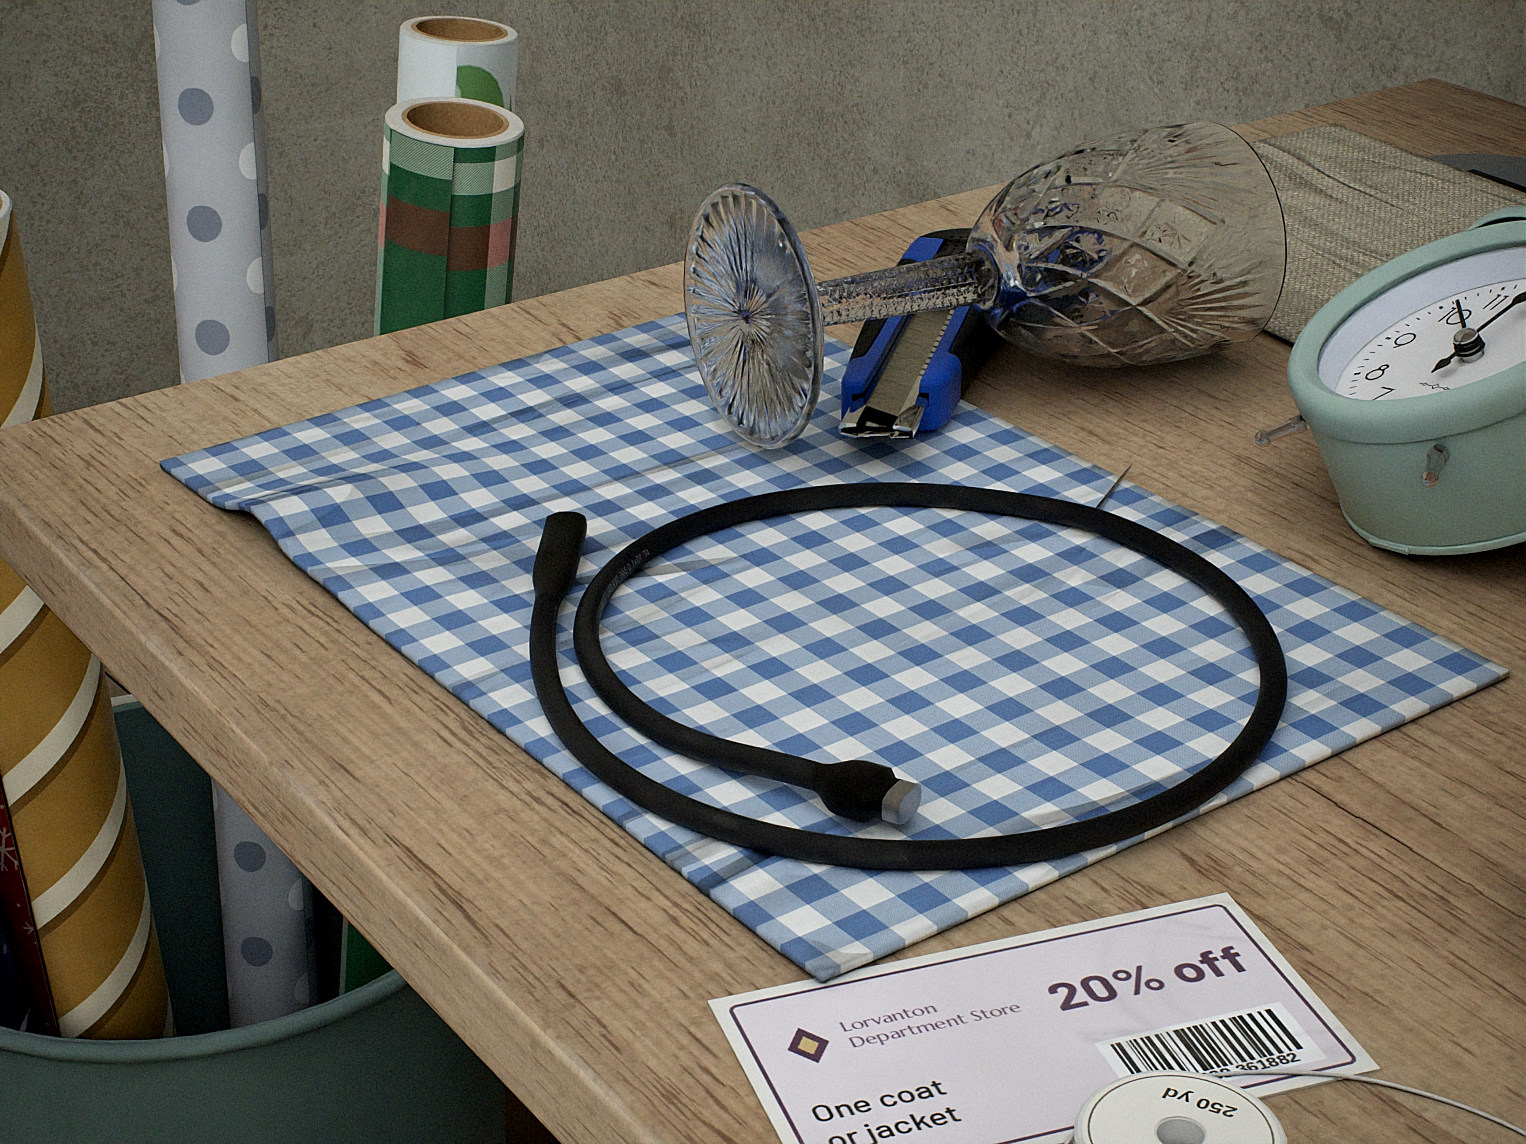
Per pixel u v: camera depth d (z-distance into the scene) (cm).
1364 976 50.4
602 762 55.9
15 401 86.1
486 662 61.0
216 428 73.7
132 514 68.8
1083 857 53.6
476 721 59.1
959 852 52.9
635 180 161.5
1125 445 72.3
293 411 74.7
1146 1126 39.5
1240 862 53.9
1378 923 51.9
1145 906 52.5
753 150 149.5
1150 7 118.9
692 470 70.6
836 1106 46.9
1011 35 127.6
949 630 62.5
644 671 60.8
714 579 65.0
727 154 151.9
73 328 168.8
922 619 63.0
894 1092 47.2
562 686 59.1
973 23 129.8
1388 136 96.5
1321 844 54.5
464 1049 110.7
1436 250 68.7
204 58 109.0
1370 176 90.9
